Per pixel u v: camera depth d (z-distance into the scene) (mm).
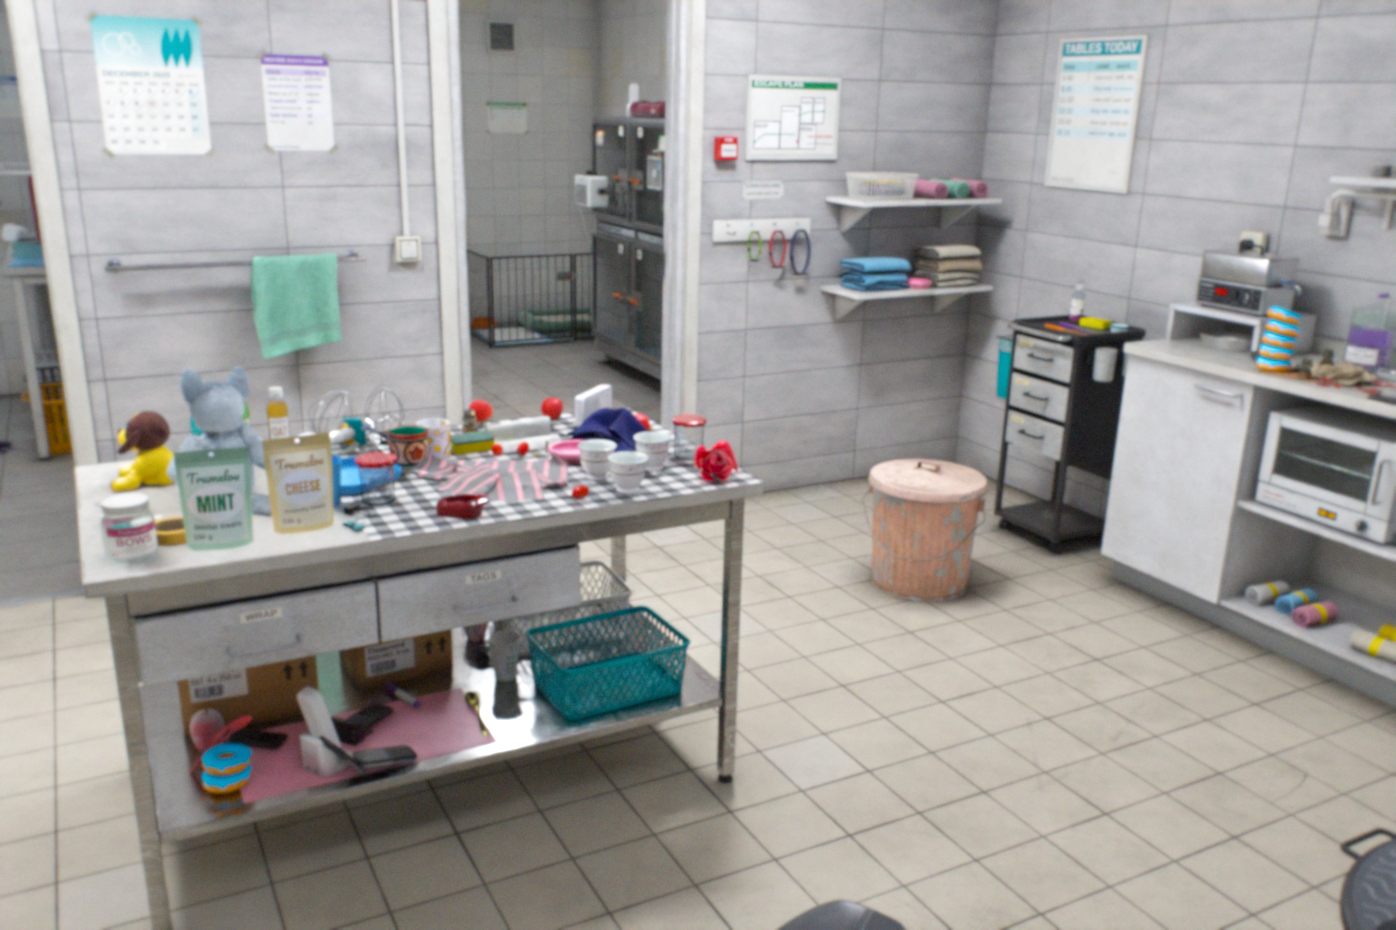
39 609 3791
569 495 2540
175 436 3881
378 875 2534
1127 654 3650
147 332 3752
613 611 2970
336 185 3898
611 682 2729
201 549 2189
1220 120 4082
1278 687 3461
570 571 2502
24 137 6136
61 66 3440
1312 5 3736
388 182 3975
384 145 3935
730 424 4912
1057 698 3366
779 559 4350
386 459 2432
